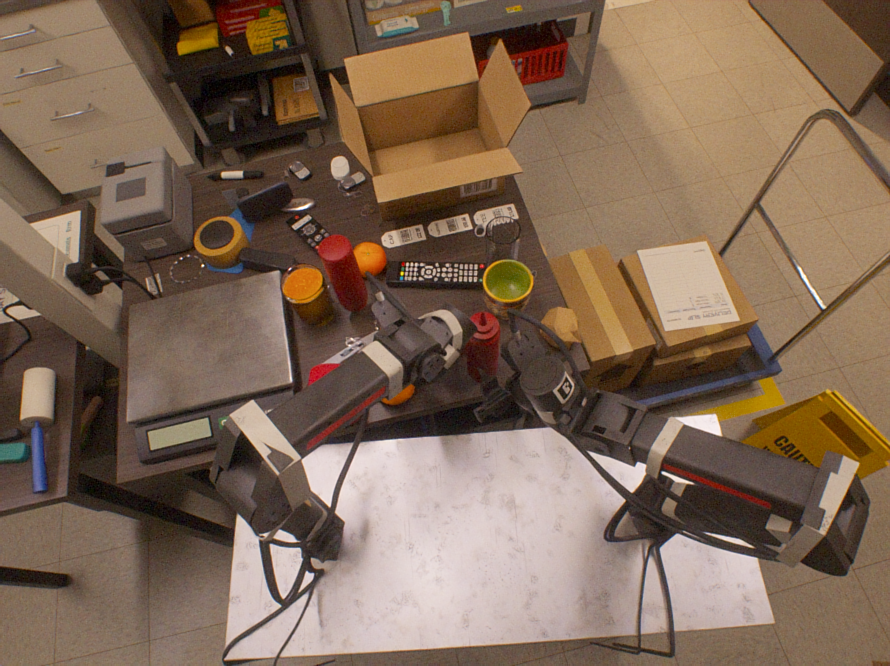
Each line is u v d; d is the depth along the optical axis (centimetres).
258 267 112.3
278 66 255.3
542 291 107.3
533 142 246.0
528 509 93.7
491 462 97.7
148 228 108.9
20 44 180.7
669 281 160.9
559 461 96.9
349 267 91.0
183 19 213.5
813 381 188.5
